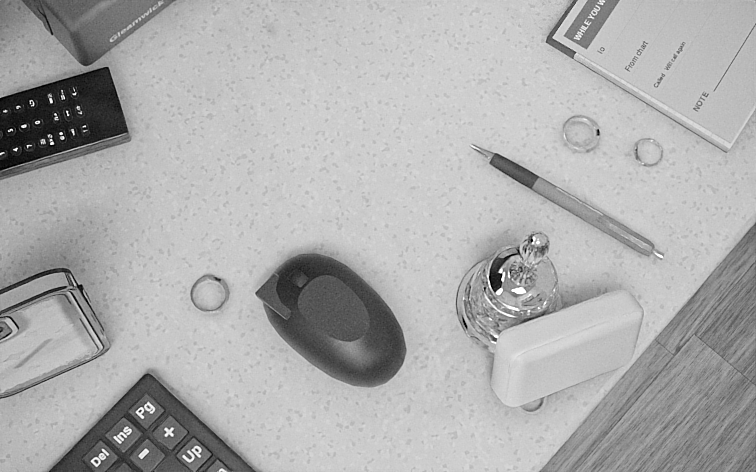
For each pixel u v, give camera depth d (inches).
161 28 37.89
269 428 34.68
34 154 35.80
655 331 35.80
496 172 36.94
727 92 37.49
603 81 37.85
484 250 36.27
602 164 37.11
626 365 35.51
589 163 37.11
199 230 36.18
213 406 34.79
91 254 35.88
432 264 36.11
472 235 36.39
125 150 36.78
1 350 31.37
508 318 33.71
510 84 37.73
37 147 35.86
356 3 38.31
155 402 33.84
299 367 35.17
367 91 37.52
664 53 37.78
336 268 34.70
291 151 36.93
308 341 34.19
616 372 35.41
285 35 37.94
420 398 35.03
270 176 36.69
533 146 37.20
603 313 33.62
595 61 37.63
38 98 36.27
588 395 35.20
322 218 36.39
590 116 37.52
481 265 34.30
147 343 35.22
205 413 34.73
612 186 36.93
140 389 34.04
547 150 37.18
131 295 35.59
